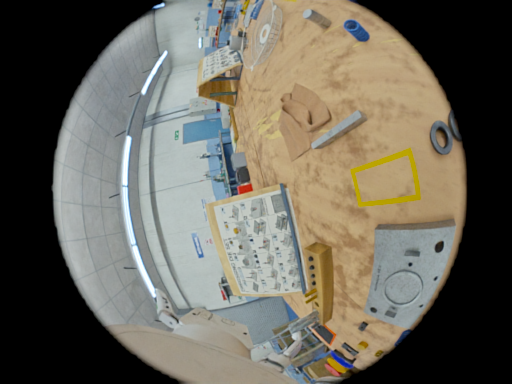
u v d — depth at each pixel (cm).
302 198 33.6
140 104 246.7
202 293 277.6
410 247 6.2
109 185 141.2
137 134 265.2
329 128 19.6
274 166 46.6
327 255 23.8
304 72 19.2
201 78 55.1
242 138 86.0
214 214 47.1
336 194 21.8
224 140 379.3
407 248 6.6
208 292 284.1
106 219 115.7
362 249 16.2
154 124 310.8
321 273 22.7
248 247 43.0
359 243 17.0
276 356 13.5
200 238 313.5
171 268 267.4
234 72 71.6
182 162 331.5
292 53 18.9
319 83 17.3
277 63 25.7
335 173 21.1
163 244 275.6
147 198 281.6
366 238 15.5
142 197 276.0
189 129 351.4
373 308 9.1
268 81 33.9
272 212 41.2
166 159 316.9
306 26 9.9
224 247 45.6
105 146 119.3
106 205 123.7
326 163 22.8
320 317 21.7
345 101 14.2
